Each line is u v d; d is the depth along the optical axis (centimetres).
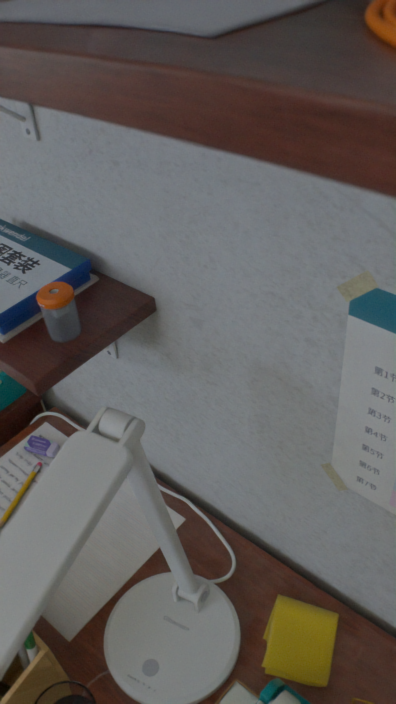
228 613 66.3
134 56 17.1
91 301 61.7
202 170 46.9
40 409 97.4
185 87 16.0
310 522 65.8
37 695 58.7
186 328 60.9
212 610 66.7
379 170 13.5
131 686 60.9
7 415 91.6
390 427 48.7
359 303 43.6
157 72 16.4
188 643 64.0
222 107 15.6
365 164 13.7
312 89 13.7
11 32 21.7
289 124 14.5
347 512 59.9
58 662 65.1
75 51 18.3
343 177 14.3
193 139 16.9
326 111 13.6
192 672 61.6
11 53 20.3
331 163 14.3
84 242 65.0
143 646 64.1
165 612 66.9
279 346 52.7
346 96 13.2
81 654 65.7
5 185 69.8
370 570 63.0
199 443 73.0
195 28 18.8
